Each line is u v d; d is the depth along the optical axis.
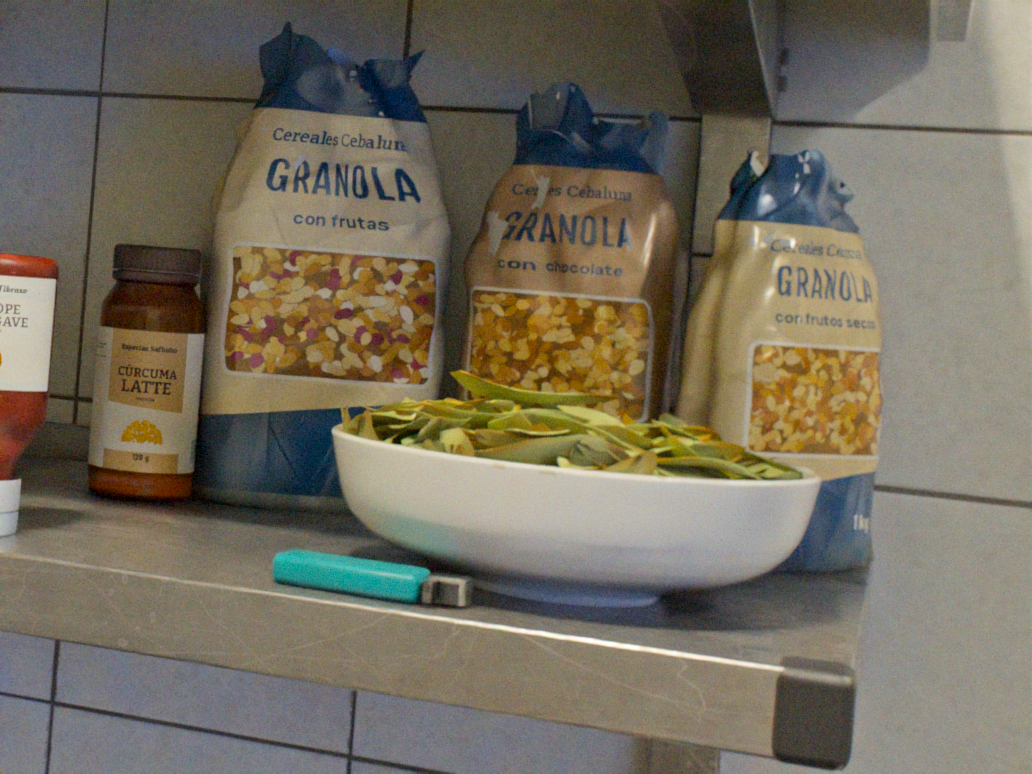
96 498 1.061
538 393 0.863
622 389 1.023
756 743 0.726
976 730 1.058
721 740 0.731
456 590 0.793
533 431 0.785
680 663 0.738
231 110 1.237
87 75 1.277
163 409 1.056
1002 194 1.060
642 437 0.792
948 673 1.064
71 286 1.278
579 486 0.768
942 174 1.072
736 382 0.967
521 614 0.795
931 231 1.073
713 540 0.776
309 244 1.069
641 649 0.744
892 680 1.075
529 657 0.760
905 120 1.080
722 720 0.731
